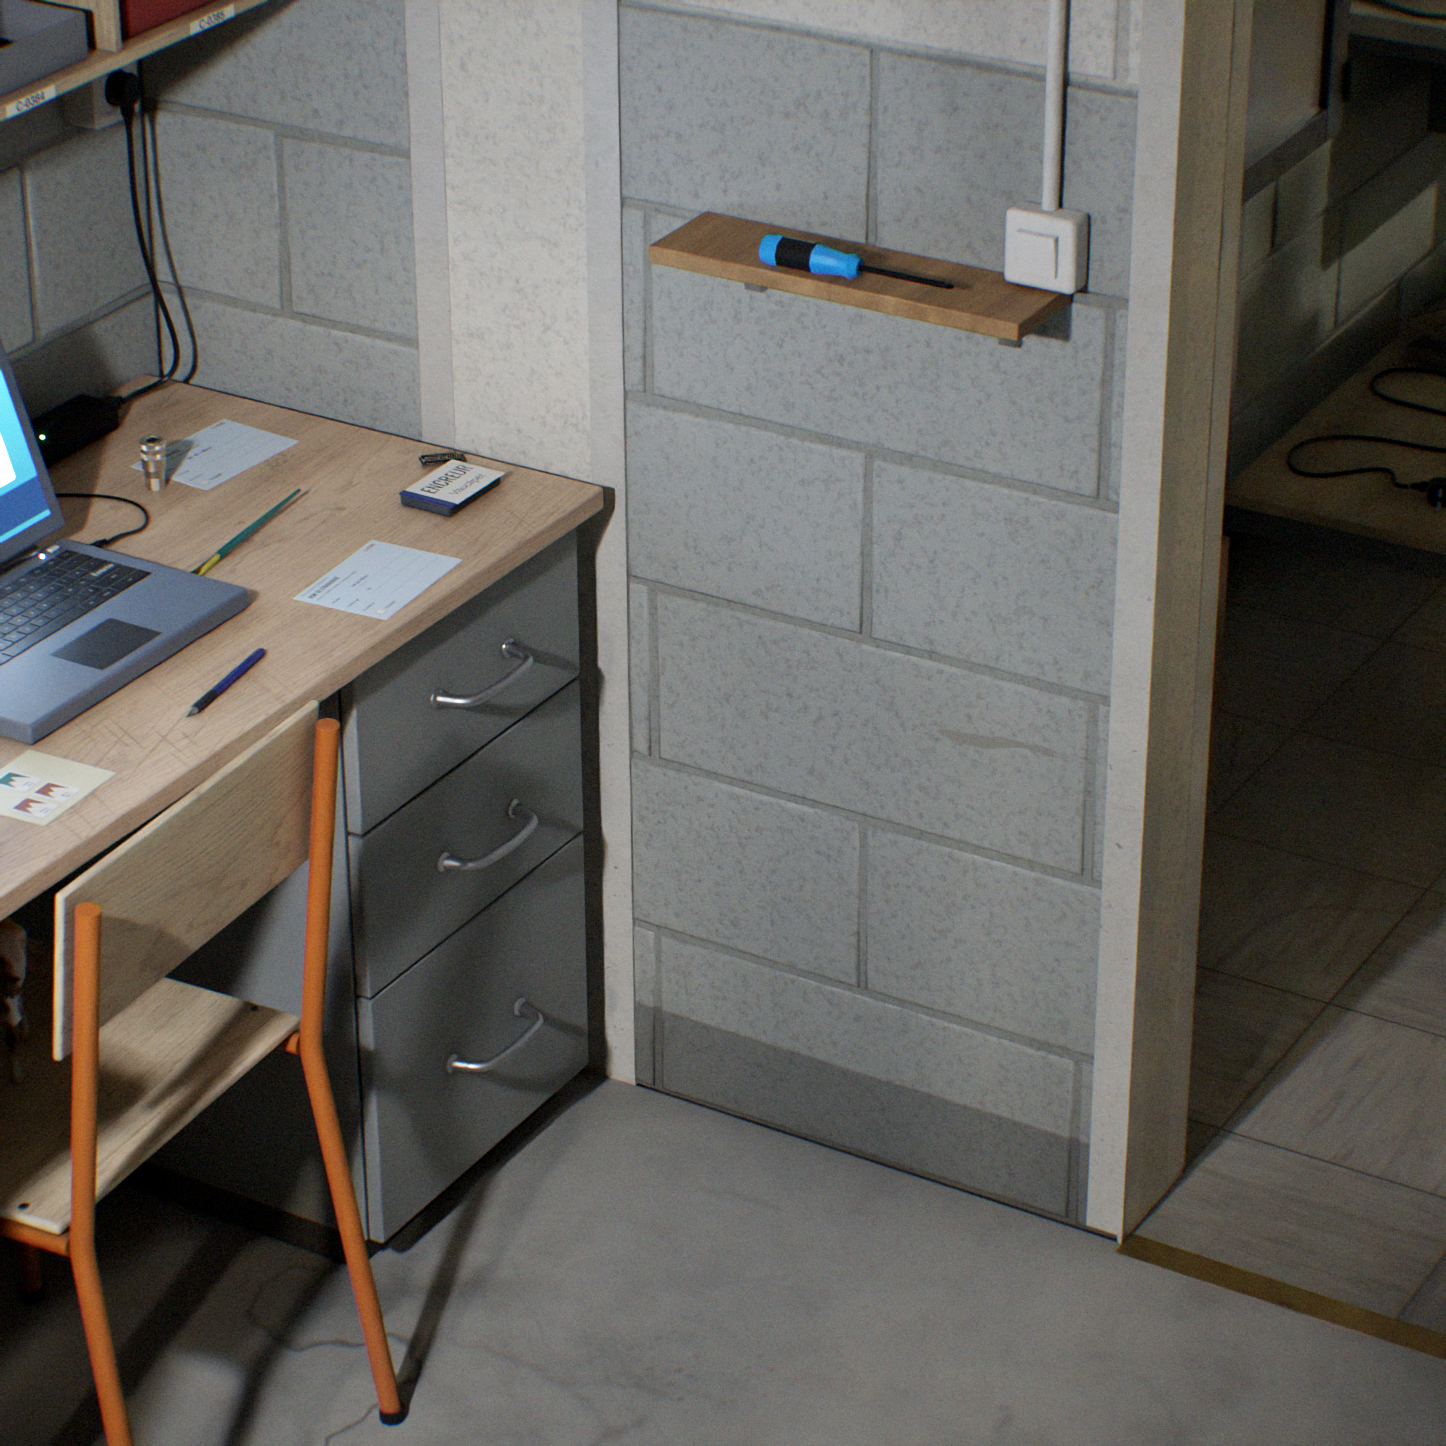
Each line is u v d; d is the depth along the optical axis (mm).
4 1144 3620
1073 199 3757
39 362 4261
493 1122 4303
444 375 4238
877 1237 4255
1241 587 5626
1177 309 3765
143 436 4265
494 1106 4297
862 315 3935
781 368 4011
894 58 3797
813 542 4078
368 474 4175
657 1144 4413
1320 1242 4242
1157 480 3832
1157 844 4052
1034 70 3728
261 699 3732
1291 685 5363
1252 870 4931
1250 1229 4264
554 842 4273
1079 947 4114
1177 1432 3961
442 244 4168
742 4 3860
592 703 4319
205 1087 3700
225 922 3605
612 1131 4436
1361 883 4901
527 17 3996
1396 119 5904
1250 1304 4146
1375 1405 3997
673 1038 4461
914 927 4216
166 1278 4199
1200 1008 4652
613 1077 4530
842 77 3835
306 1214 4202
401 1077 4112
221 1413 3998
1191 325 3809
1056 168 3736
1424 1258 4215
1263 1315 4130
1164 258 3729
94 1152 3461
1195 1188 4331
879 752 4146
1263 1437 3953
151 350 4426
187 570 3976
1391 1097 4485
